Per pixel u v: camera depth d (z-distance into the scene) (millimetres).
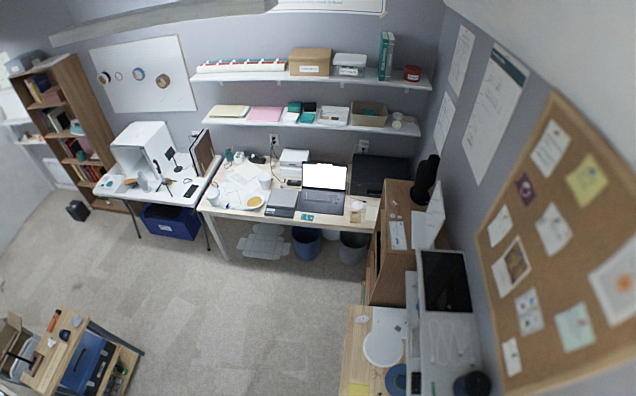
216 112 1927
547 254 529
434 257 1011
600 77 293
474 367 728
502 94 789
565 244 473
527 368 511
